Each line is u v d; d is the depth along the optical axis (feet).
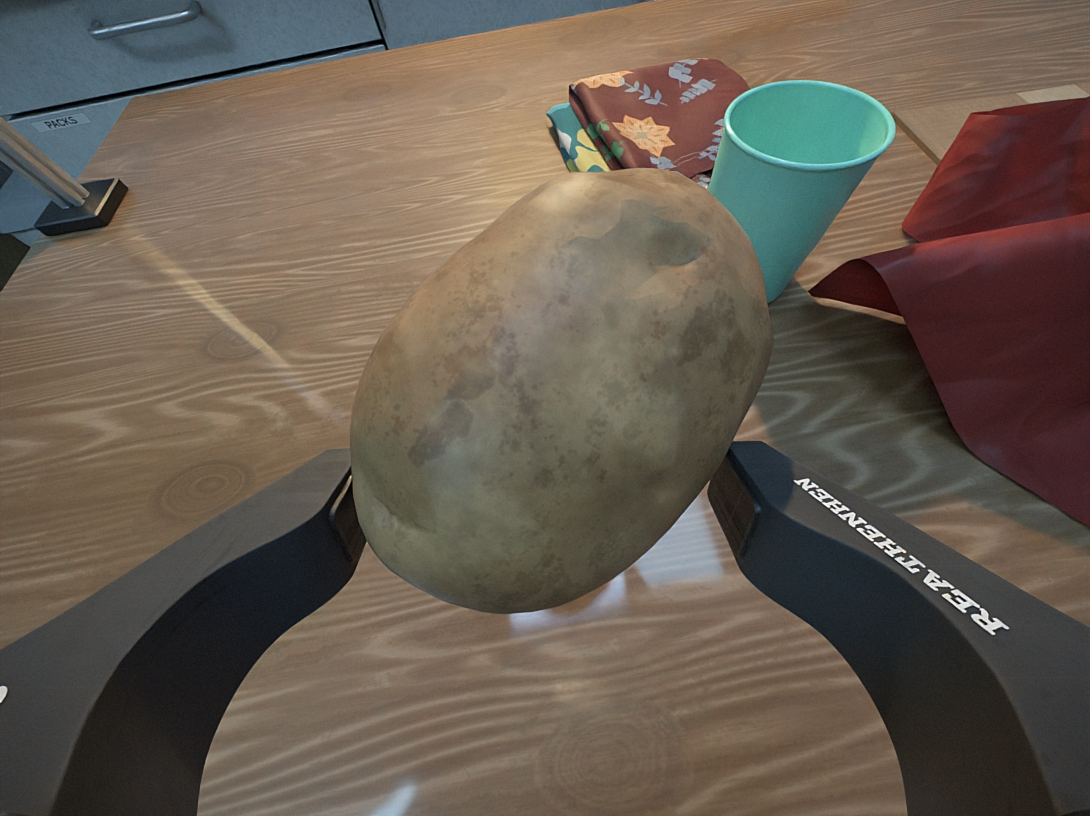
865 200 0.984
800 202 0.625
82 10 1.796
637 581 0.631
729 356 0.222
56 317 1.049
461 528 0.203
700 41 1.437
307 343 0.928
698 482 0.243
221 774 0.564
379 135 1.332
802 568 0.235
